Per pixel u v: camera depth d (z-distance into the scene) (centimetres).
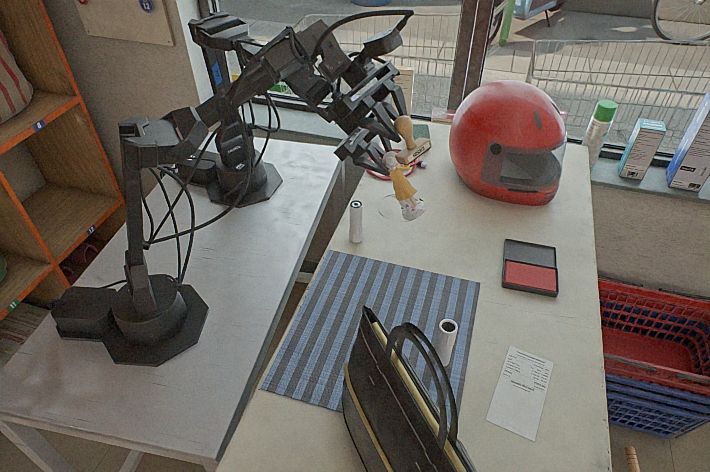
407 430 59.5
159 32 158.1
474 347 89.7
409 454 59.0
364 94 78.8
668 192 141.7
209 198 132.8
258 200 131.0
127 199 80.0
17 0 151.6
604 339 173.4
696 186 140.7
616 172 148.8
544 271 101.7
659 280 166.2
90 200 201.5
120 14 158.0
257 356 96.6
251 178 130.4
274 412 80.4
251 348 97.8
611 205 152.9
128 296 97.0
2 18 158.0
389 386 62.6
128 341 96.5
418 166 131.6
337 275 102.4
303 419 79.6
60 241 183.7
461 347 89.5
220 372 93.9
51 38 157.5
